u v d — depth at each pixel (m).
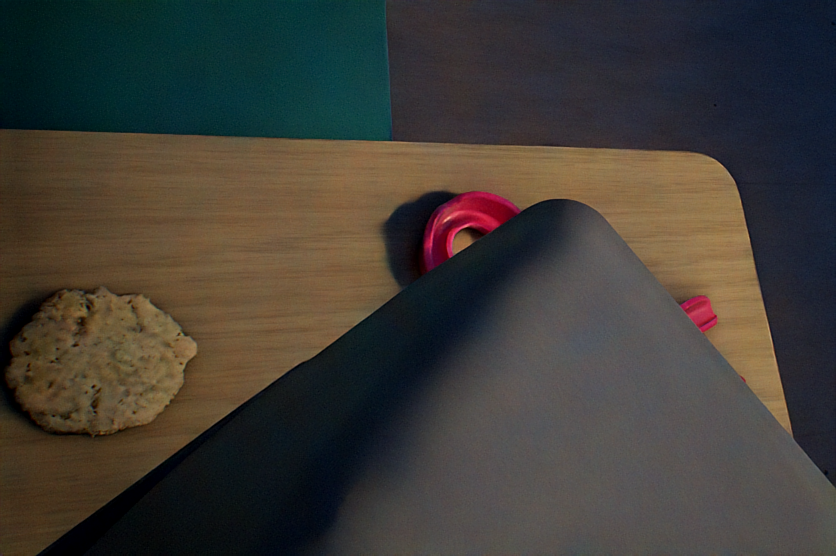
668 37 1.695
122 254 0.488
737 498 0.057
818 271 1.656
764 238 1.631
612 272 0.069
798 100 1.777
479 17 1.541
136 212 0.498
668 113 1.636
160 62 0.835
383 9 0.949
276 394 0.064
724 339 0.624
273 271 0.517
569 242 0.066
